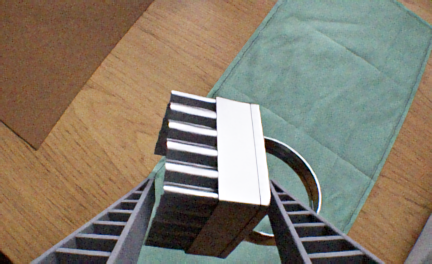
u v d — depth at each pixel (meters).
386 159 0.339
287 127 0.347
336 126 0.347
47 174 0.332
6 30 0.382
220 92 0.357
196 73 0.364
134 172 0.334
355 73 0.364
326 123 0.347
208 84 0.361
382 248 0.312
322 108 0.353
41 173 0.332
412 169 0.335
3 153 0.337
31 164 0.334
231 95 0.356
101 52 0.371
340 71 0.366
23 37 0.379
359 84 0.360
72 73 0.364
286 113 0.351
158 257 0.309
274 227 0.140
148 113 0.351
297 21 0.384
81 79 0.361
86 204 0.324
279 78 0.362
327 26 0.382
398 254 0.310
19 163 0.335
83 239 0.105
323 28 0.381
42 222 0.318
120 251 0.099
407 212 0.322
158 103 0.354
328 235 0.115
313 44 0.375
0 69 0.367
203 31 0.379
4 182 0.328
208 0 0.392
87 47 0.373
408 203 0.325
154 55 0.370
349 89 0.359
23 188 0.327
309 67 0.367
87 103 0.354
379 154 0.339
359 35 0.380
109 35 0.377
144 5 0.389
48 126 0.346
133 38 0.377
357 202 0.325
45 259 0.090
